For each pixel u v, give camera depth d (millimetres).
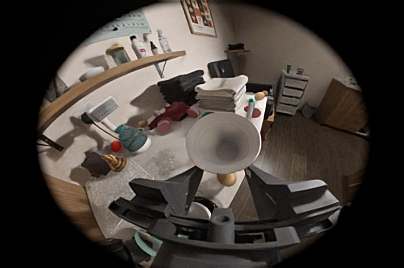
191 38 472
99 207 180
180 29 367
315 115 1290
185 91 410
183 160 270
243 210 722
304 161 869
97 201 197
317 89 1000
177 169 252
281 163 951
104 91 272
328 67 624
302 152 952
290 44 706
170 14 249
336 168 639
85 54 137
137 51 241
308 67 833
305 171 789
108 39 162
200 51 606
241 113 366
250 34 847
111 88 290
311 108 1150
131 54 278
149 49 326
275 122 1414
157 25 259
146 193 51
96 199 202
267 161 1020
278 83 1359
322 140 950
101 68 173
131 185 51
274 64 1114
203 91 357
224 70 815
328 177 627
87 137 267
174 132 367
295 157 942
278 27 568
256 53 1097
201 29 469
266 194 55
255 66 1311
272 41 803
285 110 1369
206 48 641
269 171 932
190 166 252
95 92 243
